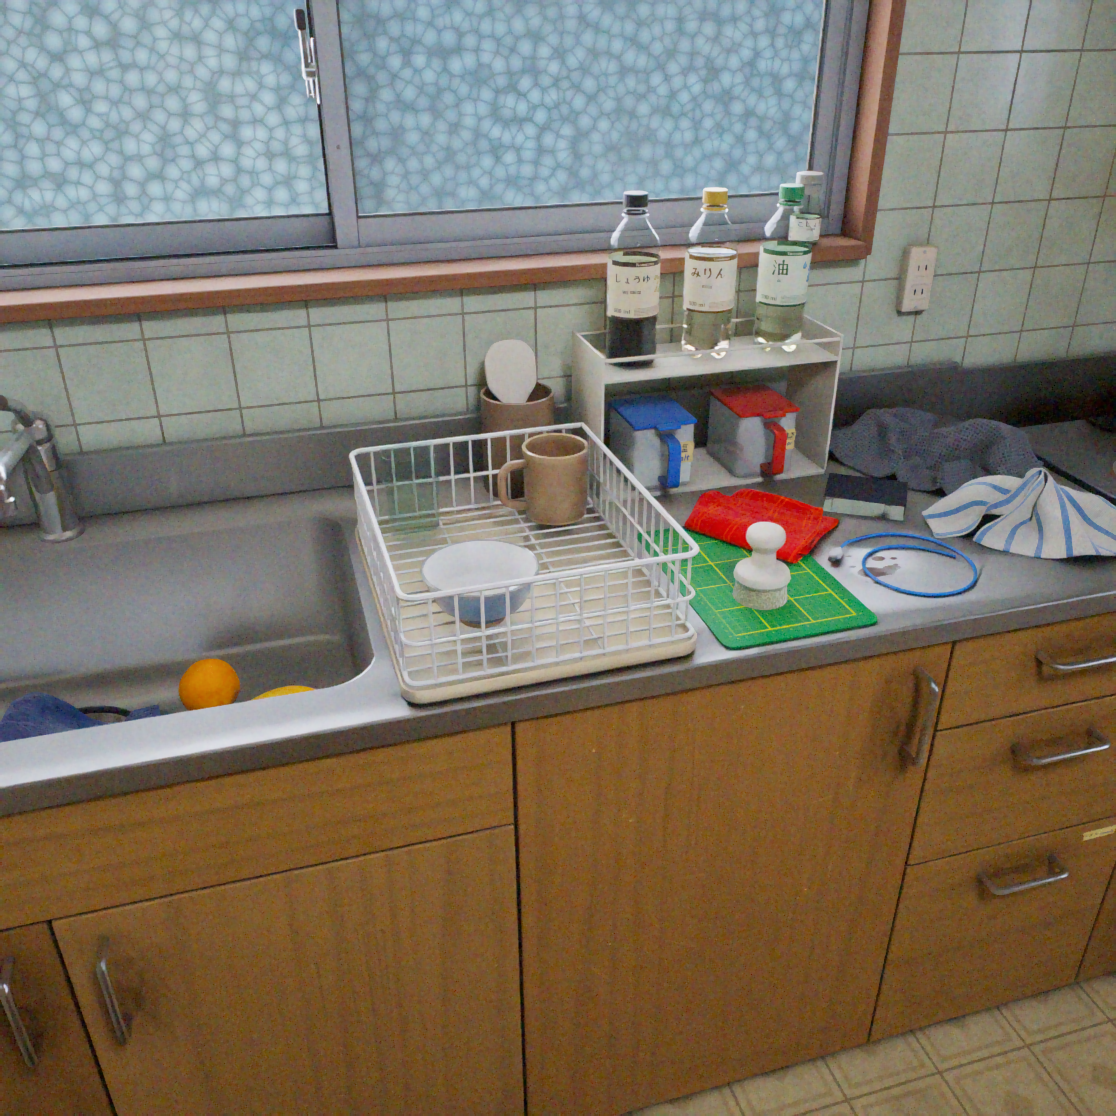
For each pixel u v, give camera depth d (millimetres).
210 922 998
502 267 1319
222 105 1252
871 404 1575
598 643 1007
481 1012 1173
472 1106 1248
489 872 1074
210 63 1228
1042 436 1542
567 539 1242
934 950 1377
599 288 1384
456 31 1257
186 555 1290
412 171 1317
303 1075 1137
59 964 971
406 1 1226
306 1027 1103
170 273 1269
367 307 1307
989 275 1550
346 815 985
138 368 1262
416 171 1318
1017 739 1221
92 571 1265
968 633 1099
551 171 1367
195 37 1211
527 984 1173
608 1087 1310
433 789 1001
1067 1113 1432
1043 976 1488
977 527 1274
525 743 1007
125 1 1176
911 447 1433
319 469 1369
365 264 1331
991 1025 1557
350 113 1265
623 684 995
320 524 1317
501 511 1270
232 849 965
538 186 1371
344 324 1309
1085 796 1313
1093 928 1469
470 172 1338
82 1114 1068
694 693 1040
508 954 1141
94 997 1000
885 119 1387
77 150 1230
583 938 1164
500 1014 1184
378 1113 1204
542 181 1370
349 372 1339
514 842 1066
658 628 1063
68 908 943
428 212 1341
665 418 1335
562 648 1031
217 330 1268
